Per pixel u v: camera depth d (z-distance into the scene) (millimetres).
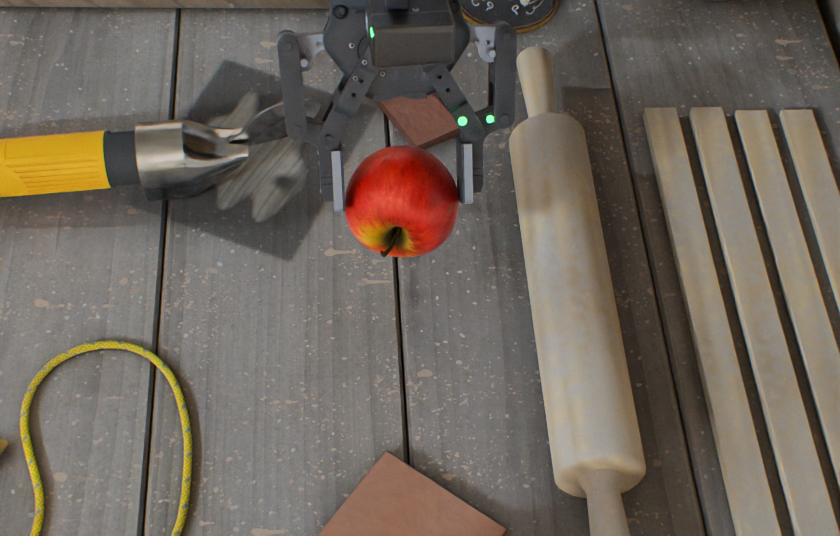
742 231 937
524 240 894
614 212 954
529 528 800
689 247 926
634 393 862
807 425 844
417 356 870
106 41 1029
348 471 816
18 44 1021
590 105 1018
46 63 1011
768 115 1022
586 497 810
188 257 908
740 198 956
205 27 1045
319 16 1061
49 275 892
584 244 866
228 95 1002
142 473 808
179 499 798
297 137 748
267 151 969
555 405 805
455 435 836
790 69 1054
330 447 825
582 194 895
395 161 770
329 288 899
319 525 793
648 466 830
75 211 927
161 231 921
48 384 842
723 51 1062
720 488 824
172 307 882
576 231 871
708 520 811
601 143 995
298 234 926
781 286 921
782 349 878
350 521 787
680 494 820
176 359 858
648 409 856
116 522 787
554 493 815
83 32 1034
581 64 1045
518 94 1021
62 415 829
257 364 859
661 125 996
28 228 915
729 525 809
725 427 839
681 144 985
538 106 963
